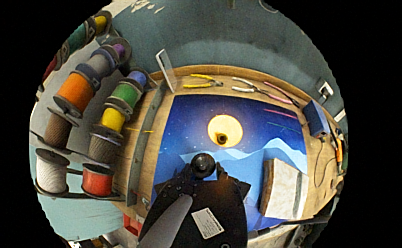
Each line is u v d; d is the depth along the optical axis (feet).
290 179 0.376
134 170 0.715
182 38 0.593
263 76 0.756
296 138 0.543
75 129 0.484
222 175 0.425
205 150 0.740
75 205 0.729
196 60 0.908
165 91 1.091
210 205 0.221
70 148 0.424
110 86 0.855
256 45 0.424
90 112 0.665
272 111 0.703
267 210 0.373
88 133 0.686
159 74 1.123
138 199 0.712
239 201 0.218
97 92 0.681
